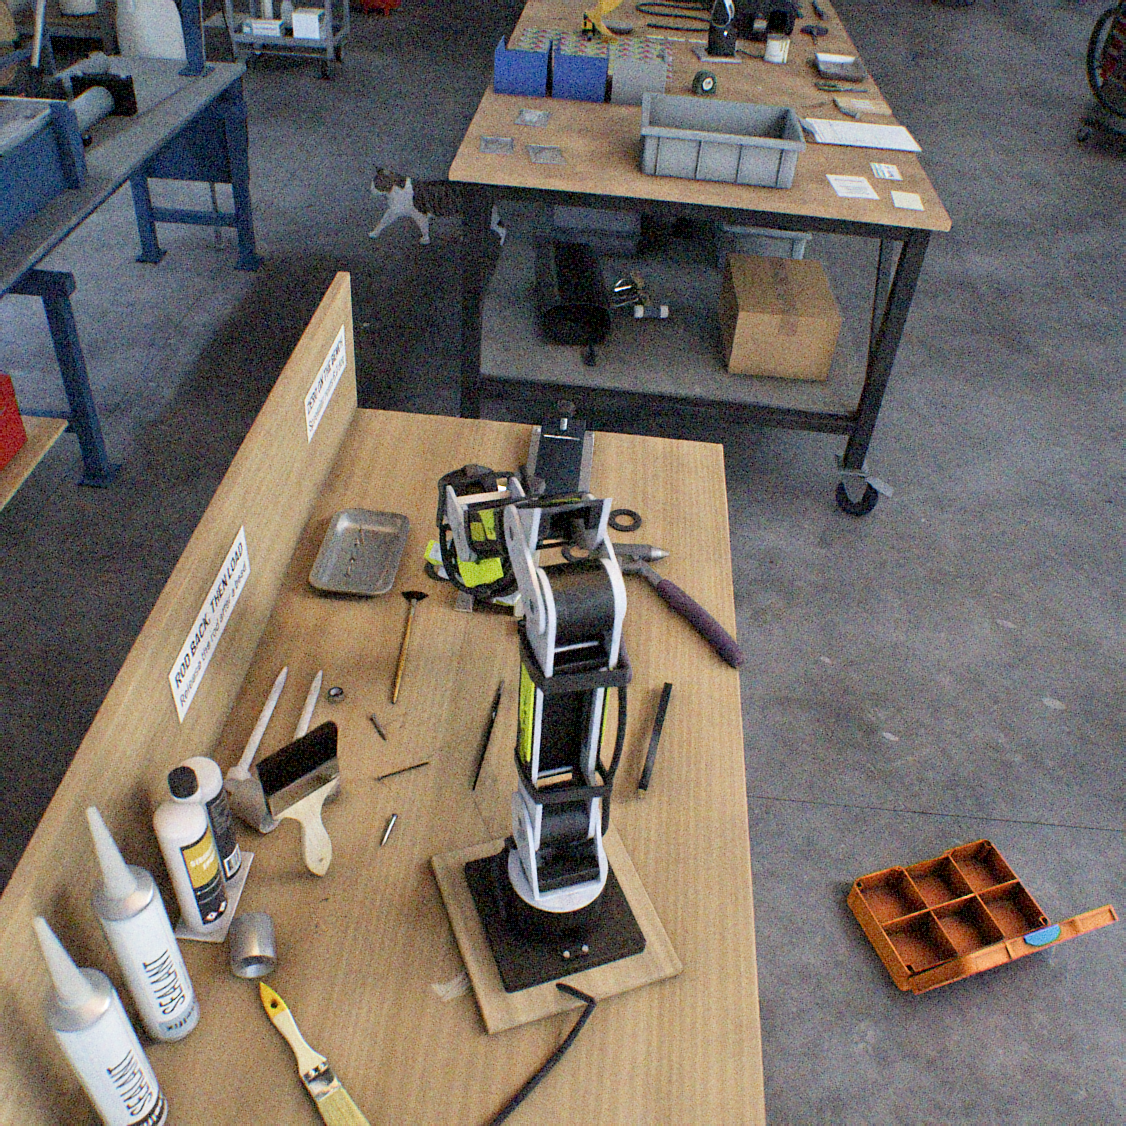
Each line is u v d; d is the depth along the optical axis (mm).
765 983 1974
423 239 4340
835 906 2110
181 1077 906
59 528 2835
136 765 959
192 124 3823
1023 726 2518
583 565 796
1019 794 2358
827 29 3852
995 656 2698
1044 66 7512
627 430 3381
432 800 1153
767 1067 1849
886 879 2137
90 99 3044
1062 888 2172
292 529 1416
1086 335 4157
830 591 2850
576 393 2945
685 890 1088
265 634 1327
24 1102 789
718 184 2568
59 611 2595
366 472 1601
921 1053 1884
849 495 3071
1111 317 4305
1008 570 2972
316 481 1518
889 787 2352
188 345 3614
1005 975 2012
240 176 3855
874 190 2622
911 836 2253
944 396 3694
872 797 2327
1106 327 4228
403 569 1439
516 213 3855
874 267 4493
